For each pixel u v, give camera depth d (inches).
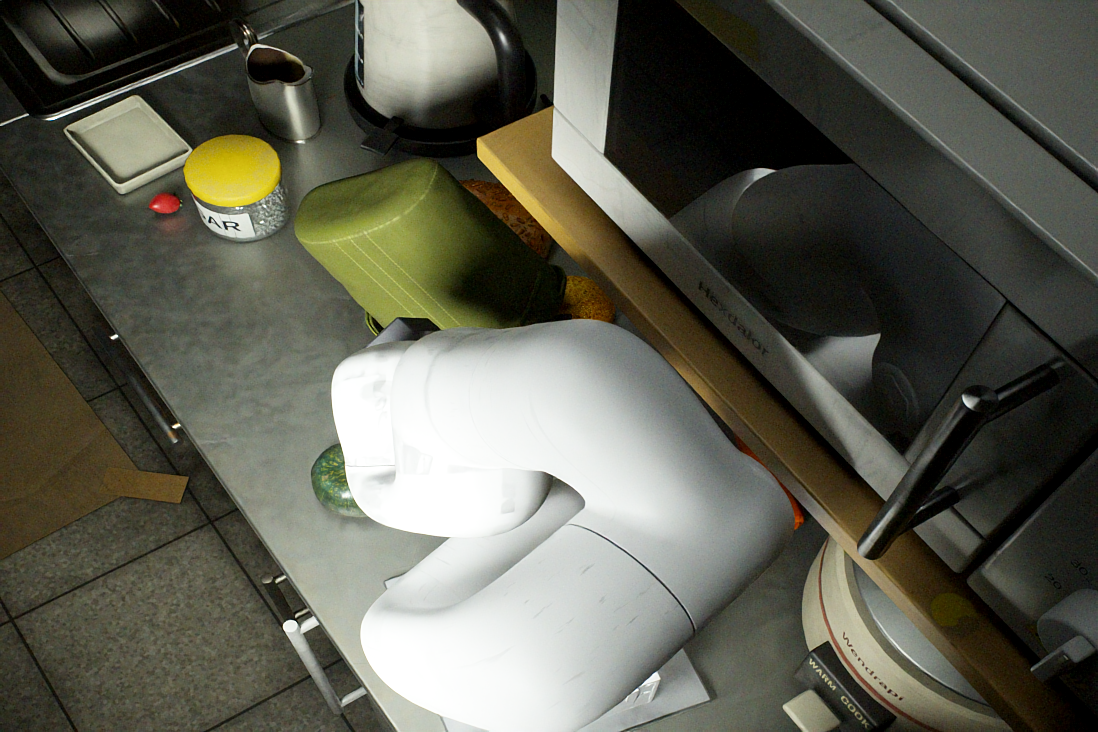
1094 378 18.17
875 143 19.22
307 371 46.27
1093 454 19.13
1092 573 20.83
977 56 18.79
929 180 18.65
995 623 24.85
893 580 25.29
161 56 53.56
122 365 50.91
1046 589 22.26
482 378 24.48
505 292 42.18
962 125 18.24
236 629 75.59
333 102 52.54
